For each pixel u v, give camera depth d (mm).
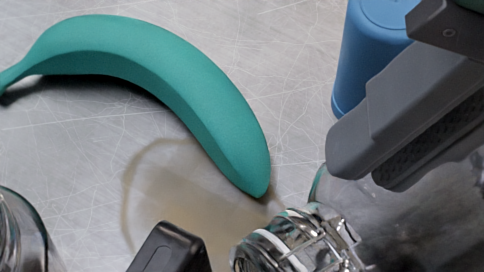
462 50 395
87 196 733
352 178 488
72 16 790
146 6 789
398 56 458
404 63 453
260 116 748
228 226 717
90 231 723
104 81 767
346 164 482
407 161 485
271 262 586
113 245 718
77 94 764
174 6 787
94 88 765
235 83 759
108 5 791
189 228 718
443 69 430
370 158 475
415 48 450
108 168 740
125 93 762
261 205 721
